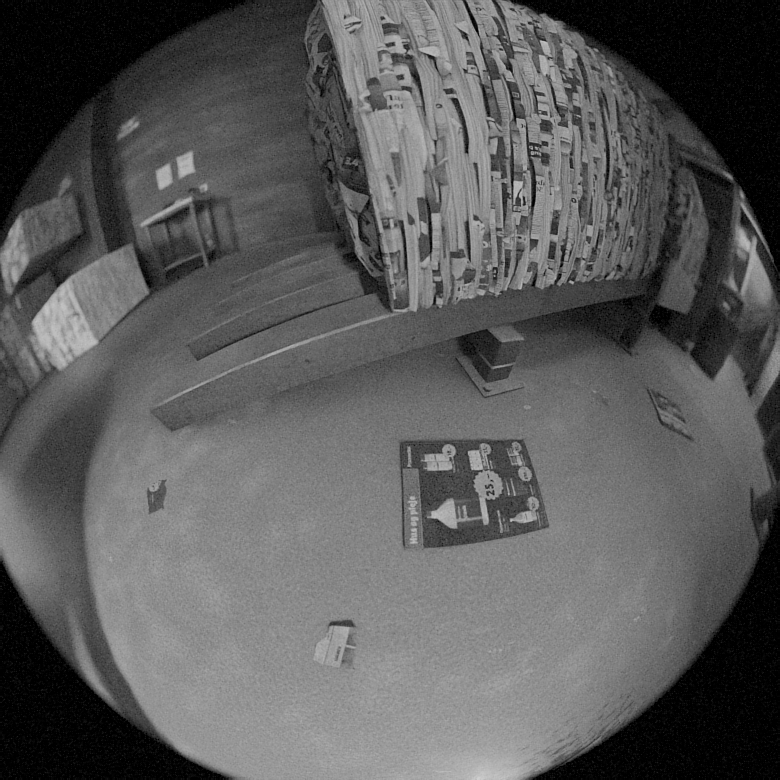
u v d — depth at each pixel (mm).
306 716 98
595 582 214
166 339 860
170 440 460
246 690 115
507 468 408
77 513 228
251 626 212
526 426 481
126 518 288
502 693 114
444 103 145
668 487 281
